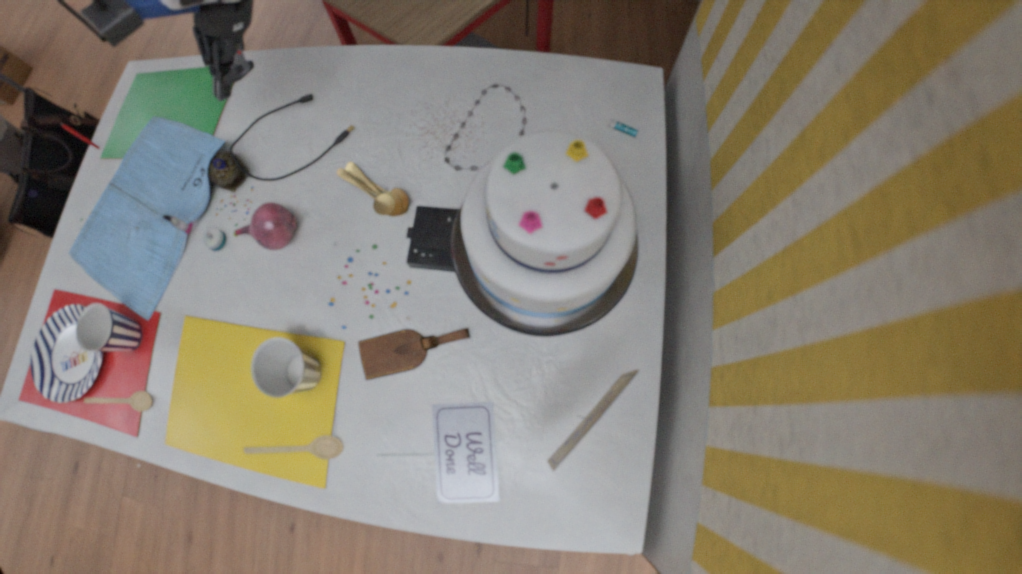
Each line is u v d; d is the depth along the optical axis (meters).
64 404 0.625
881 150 0.251
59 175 1.328
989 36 0.171
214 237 0.683
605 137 0.744
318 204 0.717
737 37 0.502
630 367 0.652
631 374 0.501
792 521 0.302
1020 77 0.157
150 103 0.779
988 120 0.171
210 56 0.511
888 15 0.237
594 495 0.608
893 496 0.207
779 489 0.333
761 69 0.439
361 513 0.600
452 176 0.727
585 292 0.530
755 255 0.446
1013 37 0.160
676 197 0.754
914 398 0.206
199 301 0.677
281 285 0.684
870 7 0.253
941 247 0.198
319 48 0.802
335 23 1.070
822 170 0.327
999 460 0.152
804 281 0.347
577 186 0.479
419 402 0.641
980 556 0.153
